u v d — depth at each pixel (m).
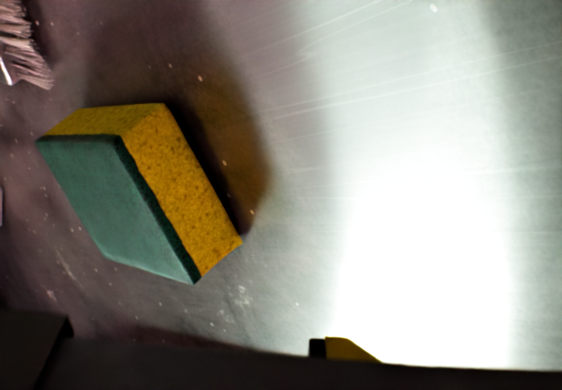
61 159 0.418
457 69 0.238
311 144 0.313
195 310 0.495
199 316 0.496
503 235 0.261
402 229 0.299
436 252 0.292
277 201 0.354
